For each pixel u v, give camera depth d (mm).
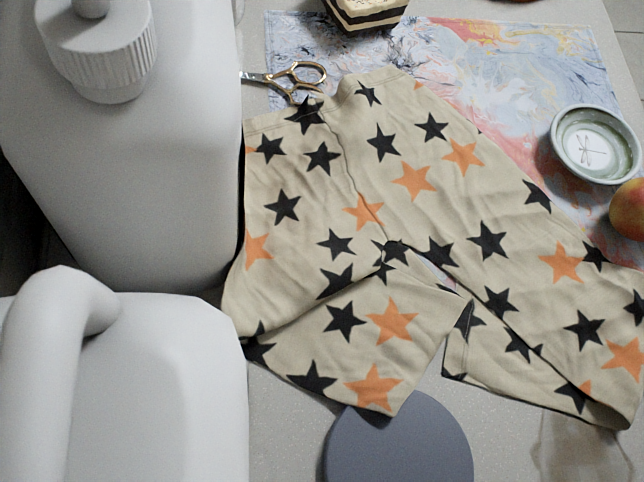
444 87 586
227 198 335
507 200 536
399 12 586
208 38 281
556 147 543
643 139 598
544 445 448
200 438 202
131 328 216
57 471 148
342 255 468
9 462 141
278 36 582
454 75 595
